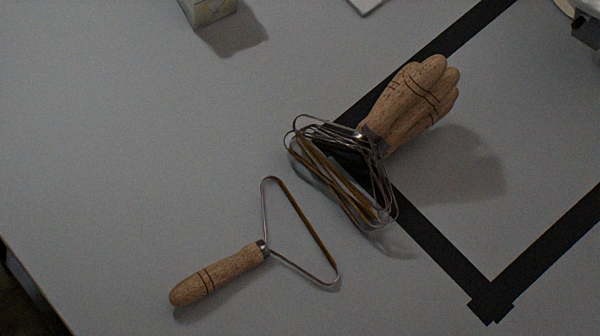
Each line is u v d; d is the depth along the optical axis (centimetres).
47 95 123.1
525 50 127.5
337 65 125.9
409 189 118.2
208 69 125.3
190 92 123.7
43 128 121.0
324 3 130.3
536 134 122.0
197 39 127.3
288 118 122.2
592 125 122.7
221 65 125.6
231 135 121.0
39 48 126.3
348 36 128.0
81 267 112.9
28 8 129.1
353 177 118.7
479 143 121.2
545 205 117.6
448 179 118.9
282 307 111.2
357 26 128.7
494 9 130.4
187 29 128.0
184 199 117.0
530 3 130.9
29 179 117.8
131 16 128.8
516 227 116.3
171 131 121.1
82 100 122.9
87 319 110.2
